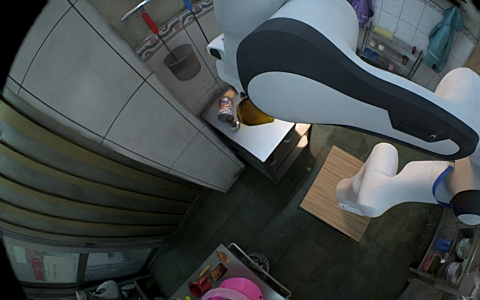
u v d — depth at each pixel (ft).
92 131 1.081
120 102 1.227
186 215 4.923
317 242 4.003
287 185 4.630
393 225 3.567
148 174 2.787
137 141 1.692
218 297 1.781
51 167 0.919
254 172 4.945
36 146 0.592
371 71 0.253
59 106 0.593
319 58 0.248
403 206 3.627
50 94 0.437
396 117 0.273
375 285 3.146
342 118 0.361
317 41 0.237
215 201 4.939
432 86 3.760
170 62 1.849
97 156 1.652
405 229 3.406
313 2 0.275
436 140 0.252
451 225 2.106
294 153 4.375
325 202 2.484
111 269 3.002
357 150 4.455
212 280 2.254
